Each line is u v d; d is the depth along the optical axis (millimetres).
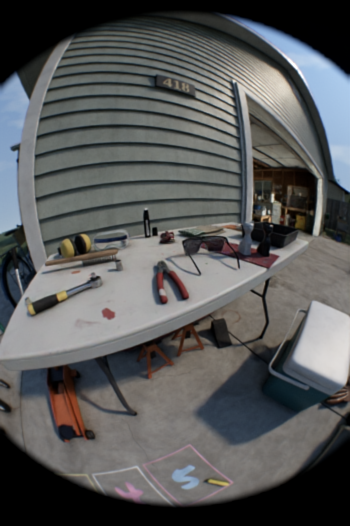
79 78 262
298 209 4658
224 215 1127
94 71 272
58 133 400
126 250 554
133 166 682
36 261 547
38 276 356
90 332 195
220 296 294
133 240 681
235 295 326
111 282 341
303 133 1618
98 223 691
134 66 359
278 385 442
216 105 728
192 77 541
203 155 857
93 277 316
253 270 376
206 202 999
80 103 370
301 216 4605
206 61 479
